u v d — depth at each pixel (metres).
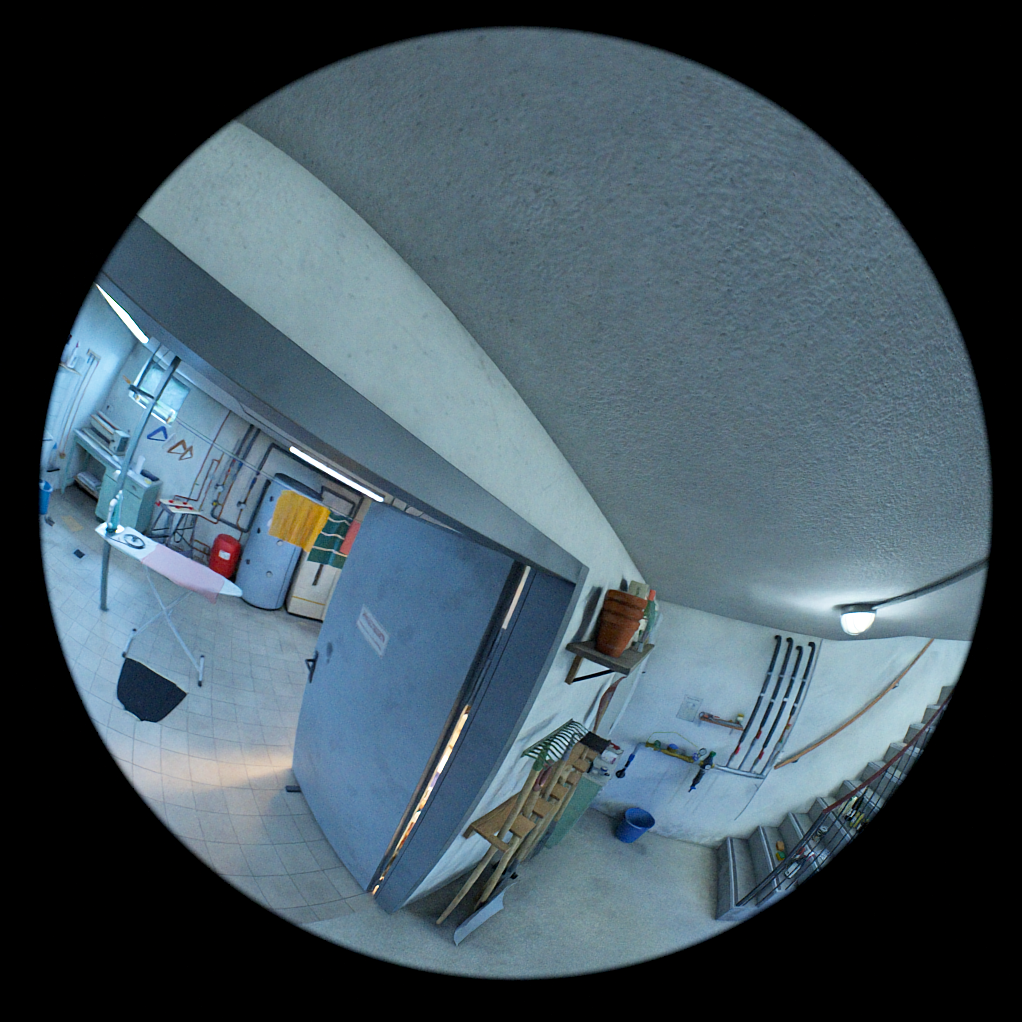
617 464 0.414
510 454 0.355
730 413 0.214
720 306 0.129
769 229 0.057
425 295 0.214
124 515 0.860
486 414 0.310
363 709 0.725
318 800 0.602
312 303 0.139
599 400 0.296
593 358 0.240
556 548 0.475
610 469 0.439
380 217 0.135
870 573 0.244
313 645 2.494
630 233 0.113
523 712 0.507
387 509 1.158
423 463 0.245
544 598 0.605
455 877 0.481
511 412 0.343
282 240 0.094
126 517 0.888
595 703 1.222
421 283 0.206
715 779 1.066
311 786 0.667
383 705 0.689
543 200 0.109
